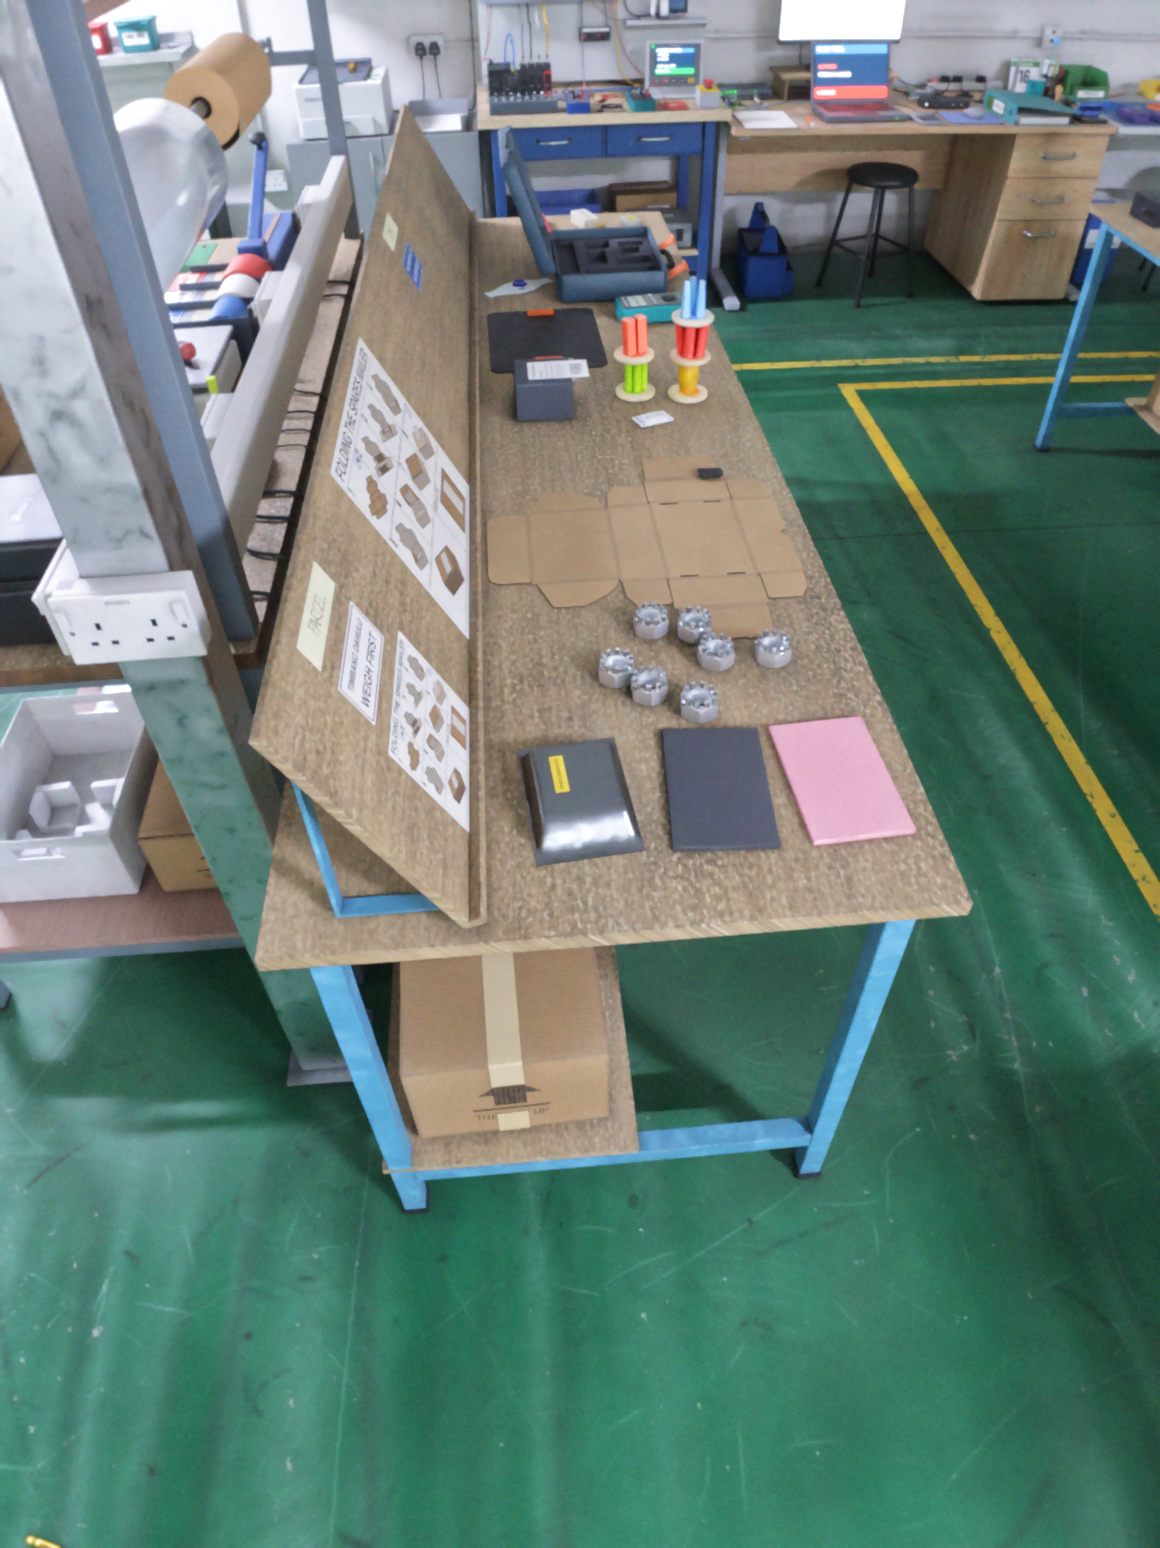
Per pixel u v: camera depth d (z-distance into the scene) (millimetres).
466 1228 1614
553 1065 1422
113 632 1043
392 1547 1304
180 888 1858
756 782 1203
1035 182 4007
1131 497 3200
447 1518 1328
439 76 4225
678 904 1086
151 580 1032
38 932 1801
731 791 1193
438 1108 1477
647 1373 1456
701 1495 1343
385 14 4042
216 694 1174
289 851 1148
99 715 2054
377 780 990
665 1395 1435
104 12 1008
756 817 1163
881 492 3230
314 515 1101
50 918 1824
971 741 2401
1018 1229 1591
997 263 4239
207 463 1170
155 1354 1478
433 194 2413
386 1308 1527
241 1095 1784
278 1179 1674
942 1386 1432
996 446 3447
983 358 3976
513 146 2373
